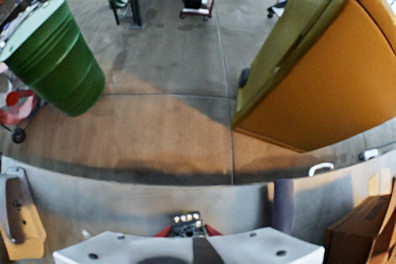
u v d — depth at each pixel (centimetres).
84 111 111.1
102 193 19.7
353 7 15.0
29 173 17.6
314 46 35.6
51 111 107.6
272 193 22.8
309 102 61.5
